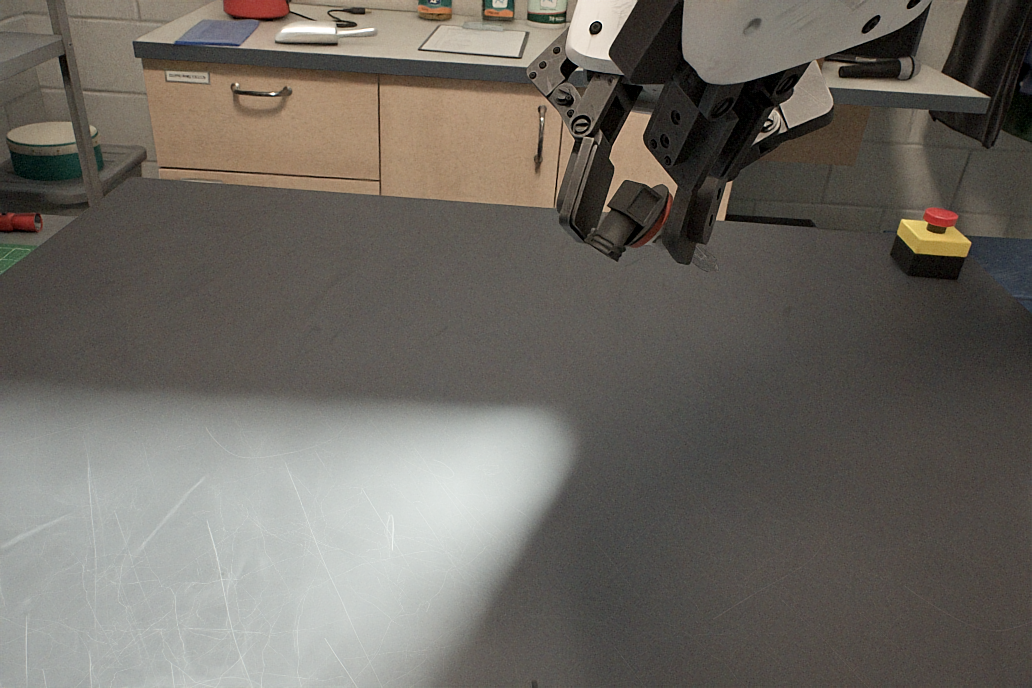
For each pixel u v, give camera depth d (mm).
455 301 951
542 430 747
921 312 1004
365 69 1709
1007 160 2442
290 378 793
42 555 581
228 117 1786
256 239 1063
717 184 342
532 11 2102
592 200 368
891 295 1040
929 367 890
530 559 608
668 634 557
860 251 1158
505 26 2099
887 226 2550
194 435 708
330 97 1764
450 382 805
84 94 2349
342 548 606
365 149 1821
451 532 627
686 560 617
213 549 597
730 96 273
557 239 1126
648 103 396
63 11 1563
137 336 841
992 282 1095
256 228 1093
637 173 1848
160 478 658
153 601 553
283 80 1746
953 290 1065
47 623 532
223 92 1759
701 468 714
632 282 1025
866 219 2538
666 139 305
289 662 519
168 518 621
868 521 668
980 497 704
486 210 1201
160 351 819
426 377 810
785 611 581
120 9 2233
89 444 689
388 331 882
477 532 629
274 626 542
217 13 2000
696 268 1073
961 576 621
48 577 565
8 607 541
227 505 637
